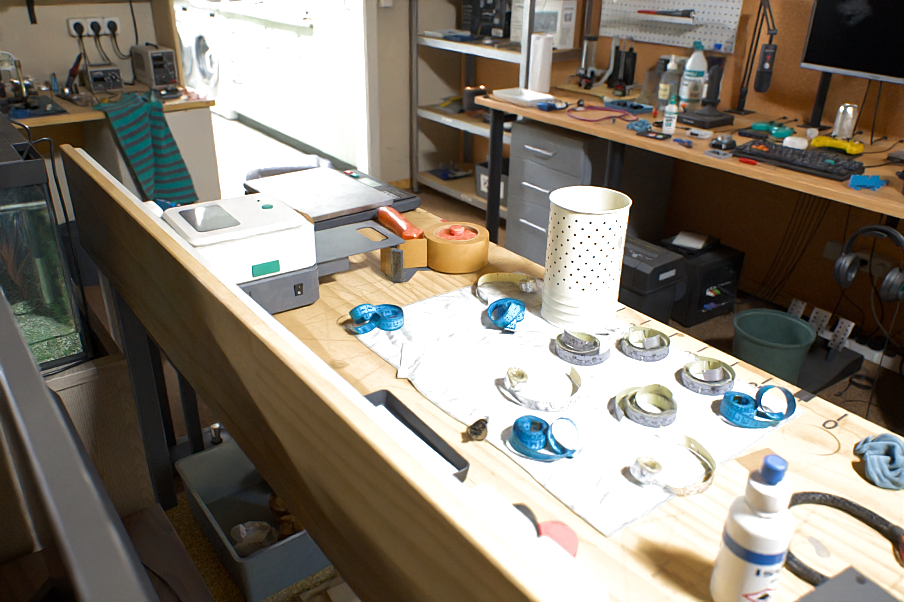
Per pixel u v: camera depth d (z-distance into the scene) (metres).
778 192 2.932
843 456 0.787
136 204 1.030
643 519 0.697
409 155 4.323
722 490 0.736
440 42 3.755
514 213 3.238
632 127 2.593
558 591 0.418
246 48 5.289
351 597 1.368
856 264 2.067
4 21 2.908
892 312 2.695
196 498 1.457
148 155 2.786
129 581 0.351
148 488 1.254
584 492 0.728
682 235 2.863
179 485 1.992
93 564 0.360
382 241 1.171
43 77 3.058
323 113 4.583
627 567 0.644
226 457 1.623
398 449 0.532
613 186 2.701
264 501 1.635
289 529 1.432
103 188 1.073
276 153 5.049
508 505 0.531
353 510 0.601
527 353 0.971
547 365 0.945
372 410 0.589
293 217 1.041
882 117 2.554
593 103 3.034
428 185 4.173
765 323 2.408
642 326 1.047
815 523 0.696
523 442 0.783
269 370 0.681
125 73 3.241
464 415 0.844
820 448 0.799
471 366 0.941
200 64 6.041
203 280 0.788
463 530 0.461
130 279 1.082
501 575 0.436
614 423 0.833
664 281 2.480
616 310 1.091
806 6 2.664
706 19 2.967
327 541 0.672
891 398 2.423
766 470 0.550
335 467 0.609
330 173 1.559
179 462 1.556
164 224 0.961
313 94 4.642
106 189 1.064
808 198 2.840
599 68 3.499
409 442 0.553
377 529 0.570
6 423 0.670
